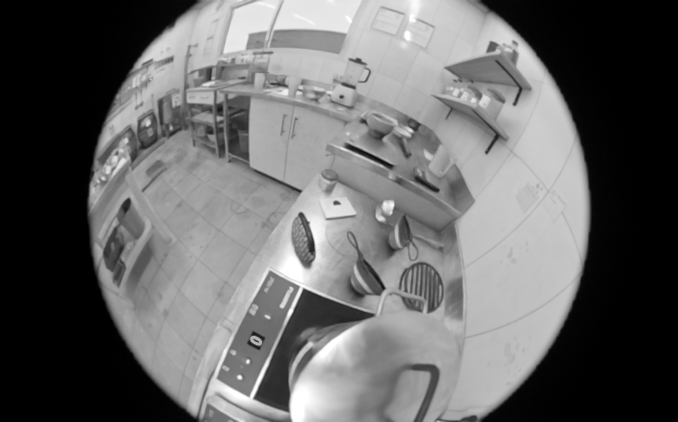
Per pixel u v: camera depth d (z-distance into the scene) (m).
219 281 0.820
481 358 0.154
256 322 0.223
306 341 0.203
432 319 0.152
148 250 0.614
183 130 1.669
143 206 0.453
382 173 0.578
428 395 0.053
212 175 1.332
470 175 0.571
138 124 0.637
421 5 0.338
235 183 1.369
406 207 0.642
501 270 0.266
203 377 0.104
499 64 0.174
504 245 0.288
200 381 0.090
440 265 0.523
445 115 1.012
